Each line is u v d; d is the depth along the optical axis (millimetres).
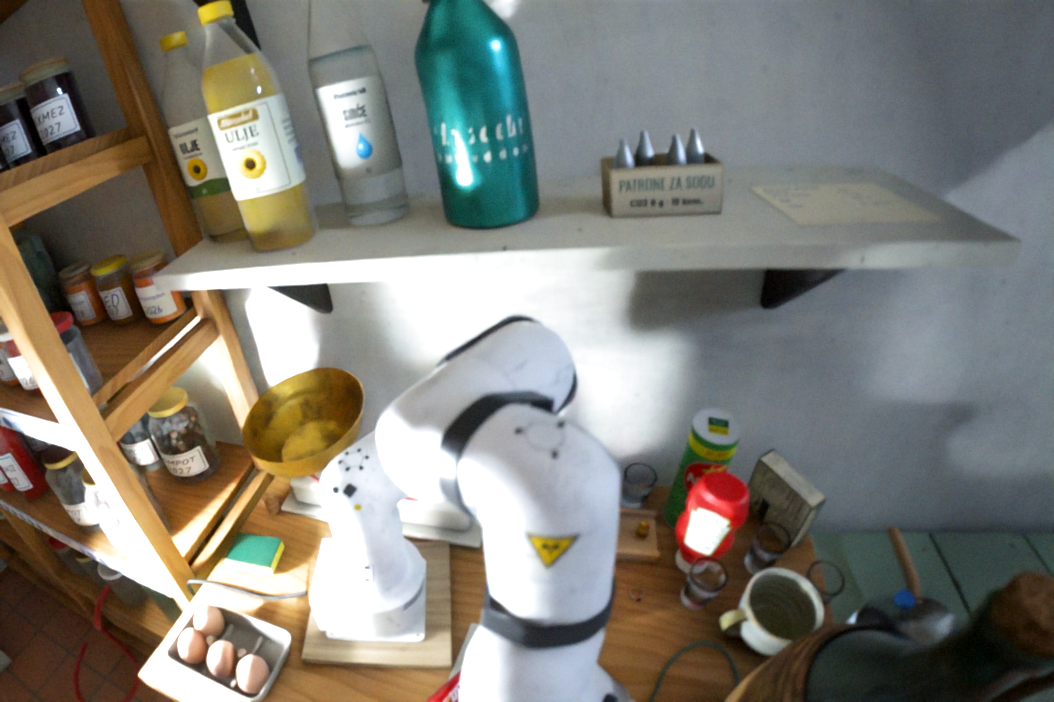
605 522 180
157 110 691
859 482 332
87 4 607
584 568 187
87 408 590
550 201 413
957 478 218
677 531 420
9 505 1078
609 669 369
